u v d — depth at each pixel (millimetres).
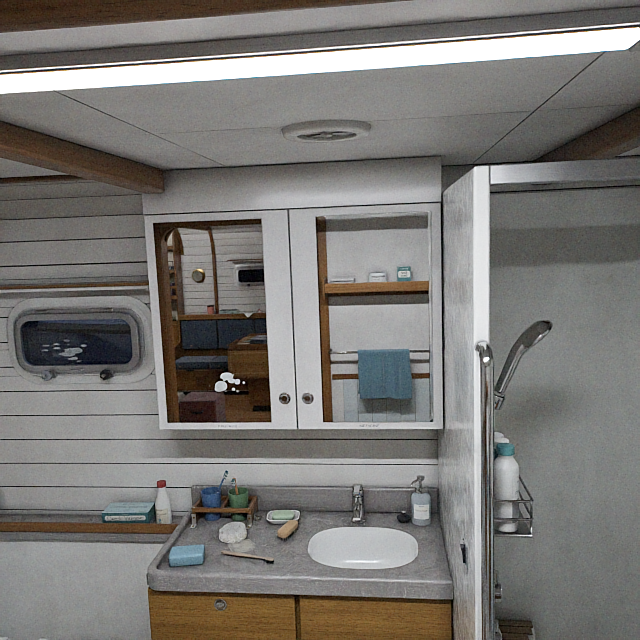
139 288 2031
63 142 1238
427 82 889
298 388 1849
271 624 1770
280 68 679
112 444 2249
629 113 1167
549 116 1195
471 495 1244
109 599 2192
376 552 2036
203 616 1791
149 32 638
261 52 666
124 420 2231
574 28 629
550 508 2085
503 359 2033
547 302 1991
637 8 619
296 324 1822
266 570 1800
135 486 2262
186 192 1808
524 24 633
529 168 1100
